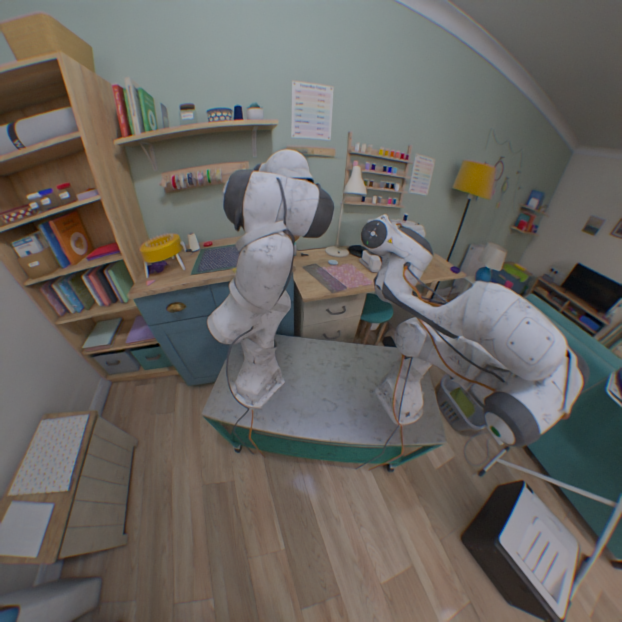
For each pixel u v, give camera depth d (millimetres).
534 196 1592
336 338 1252
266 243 330
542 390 189
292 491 854
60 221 607
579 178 1391
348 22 550
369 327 1324
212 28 471
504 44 571
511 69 720
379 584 486
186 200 978
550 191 1718
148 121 576
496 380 301
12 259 534
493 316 240
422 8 503
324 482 894
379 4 496
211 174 875
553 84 678
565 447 587
